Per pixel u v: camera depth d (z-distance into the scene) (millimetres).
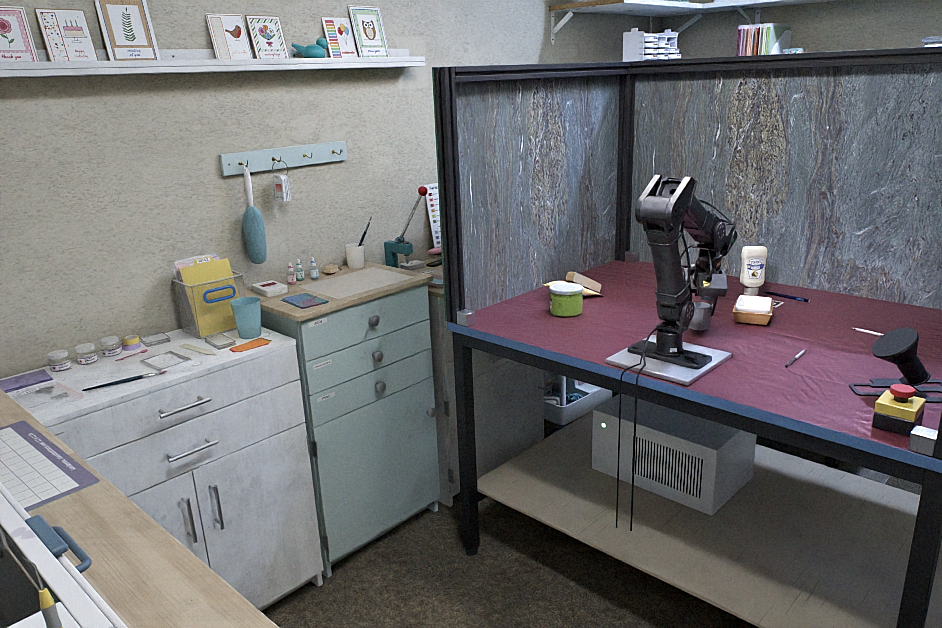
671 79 2365
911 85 1910
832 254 2157
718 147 2315
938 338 1792
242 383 1834
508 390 2650
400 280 2219
